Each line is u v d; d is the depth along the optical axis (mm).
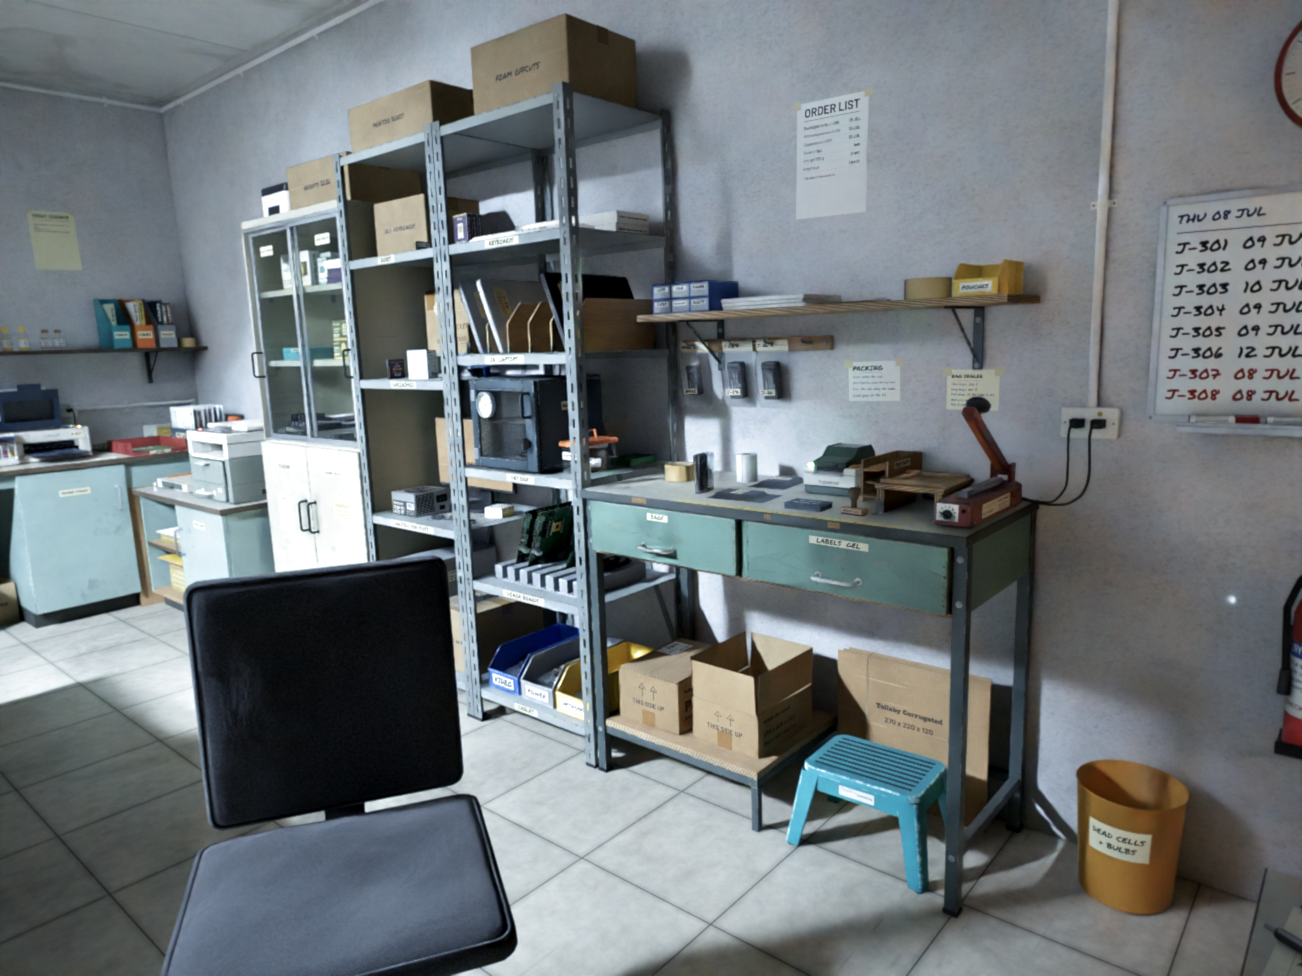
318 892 1293
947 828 1850
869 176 2212
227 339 4755
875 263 2237
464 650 2928
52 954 1851
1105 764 2008
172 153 4849
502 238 2490
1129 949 1759
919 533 1765
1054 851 2096
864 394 2311
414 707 1533
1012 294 1843
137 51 4060
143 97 4757
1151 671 1956
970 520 1755
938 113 2075
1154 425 1877
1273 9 1640
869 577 1858
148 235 4852
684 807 2348
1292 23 1625
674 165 2606
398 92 2764
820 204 2310
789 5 2283
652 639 2973
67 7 3526
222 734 1434
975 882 1988
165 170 4889
